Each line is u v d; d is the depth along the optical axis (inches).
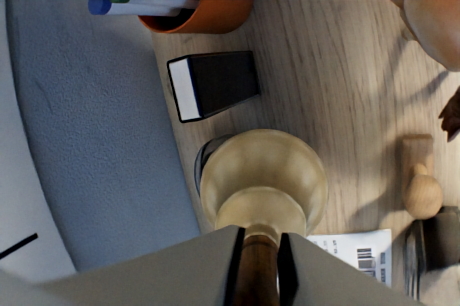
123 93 11.42
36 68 8.11
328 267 2.21
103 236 10.08
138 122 12.06
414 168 8.08
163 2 7.39
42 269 7.11
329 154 10.40
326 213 11.13
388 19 7.89
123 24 11.43
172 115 13.47
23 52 7.64
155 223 12.46
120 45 11.30
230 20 9.49
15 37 7.32
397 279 10.20
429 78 7.76
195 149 13.39
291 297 2.23
